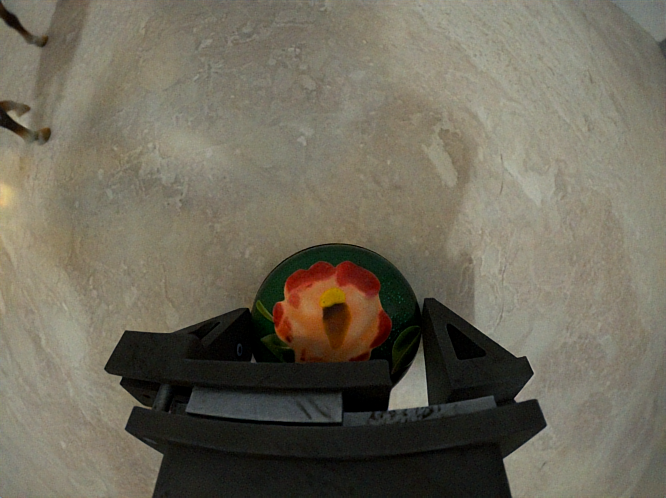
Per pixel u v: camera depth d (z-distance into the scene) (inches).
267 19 5.12
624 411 6.60
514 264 5.78
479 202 5.65
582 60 5.78
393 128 5.44
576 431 6.33
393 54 5.37
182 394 2.81
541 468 6.29
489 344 3.68
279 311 4.09
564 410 6.19
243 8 5.05
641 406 6.75
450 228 5.62
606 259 6.06
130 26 4.81
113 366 2.65
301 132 5.32
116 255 5.12
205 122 5.16
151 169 5.11
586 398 6.27
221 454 2.05
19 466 4.90
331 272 4.15
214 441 2.03
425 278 5.62
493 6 5.49
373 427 2.10
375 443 1.98
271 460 2.02
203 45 5.04
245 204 5.30
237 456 2.04
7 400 4.86
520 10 5.55
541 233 5.81
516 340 5.88
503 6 5.51
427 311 4.49
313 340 3.97
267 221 5.35
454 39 5.45
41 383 5.01
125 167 5.05
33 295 4.93
